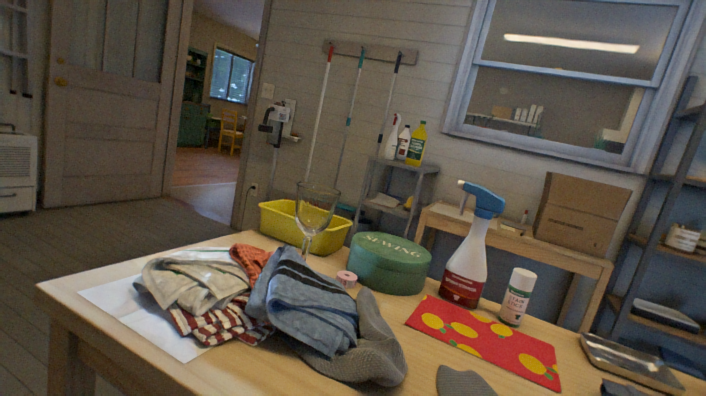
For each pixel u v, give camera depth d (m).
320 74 2.650
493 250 2.261
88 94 2.702
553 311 2.151
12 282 1.739
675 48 1.804
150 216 2.981
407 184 2.455
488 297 2.303
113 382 0.465
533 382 0.507
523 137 2.187
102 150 2.907
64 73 2.521
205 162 5.828
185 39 3.323
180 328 0.435
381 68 2.450
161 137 3.338
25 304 1.607
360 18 2.481
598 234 1.670
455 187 2.321
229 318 0.459
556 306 2.143
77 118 2.681
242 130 8.107
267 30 2.806
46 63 2.550
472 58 2.204
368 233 0.800
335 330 0.462
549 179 1.790
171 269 0.510
